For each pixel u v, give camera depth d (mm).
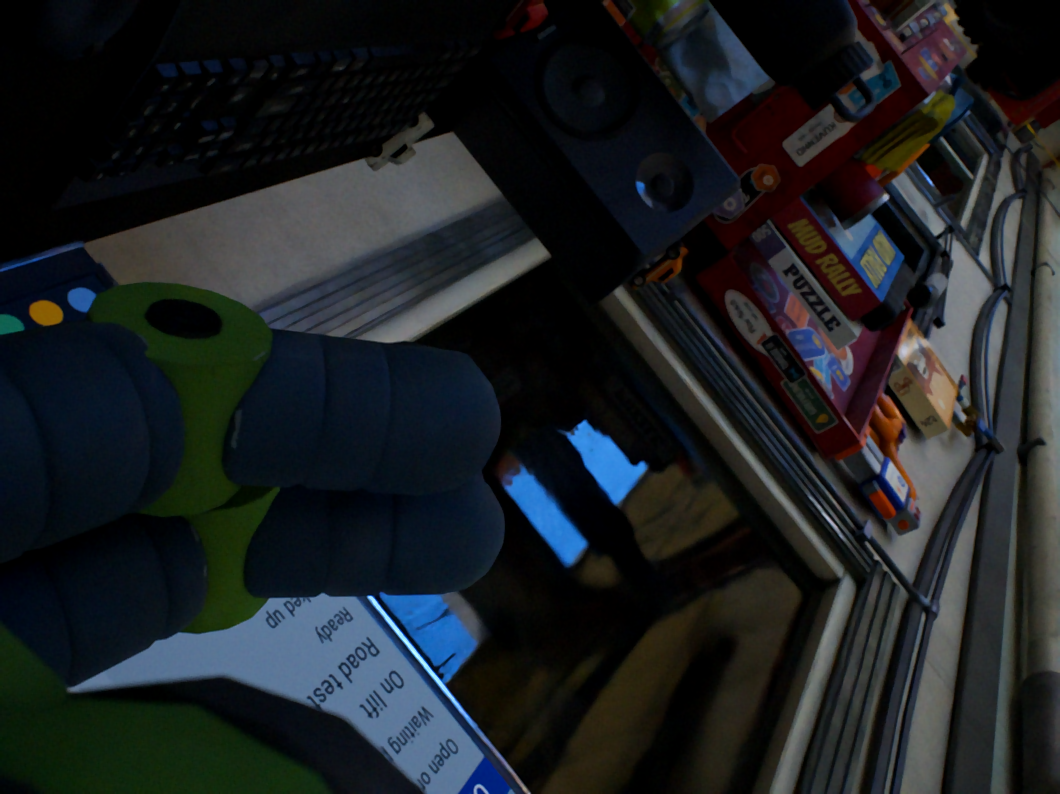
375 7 697
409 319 1468
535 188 1056
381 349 91
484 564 106
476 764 574
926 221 3984
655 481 2762
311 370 85
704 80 1006
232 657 506
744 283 2051
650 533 2829
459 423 90
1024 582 2589
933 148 7423
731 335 2171
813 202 2050
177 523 91
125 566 87
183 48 557
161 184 691
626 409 2718
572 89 998
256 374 83
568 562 2985
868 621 1886
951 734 1907
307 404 84
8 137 545
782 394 2105
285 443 84
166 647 486
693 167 1009
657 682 3010
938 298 3096
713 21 1003
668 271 1063
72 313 548
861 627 1843
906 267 2282
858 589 1993
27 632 80
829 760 1562
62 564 83
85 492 72
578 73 1002
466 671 3321
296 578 99
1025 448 3121
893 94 1811
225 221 1296
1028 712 2062
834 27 879
